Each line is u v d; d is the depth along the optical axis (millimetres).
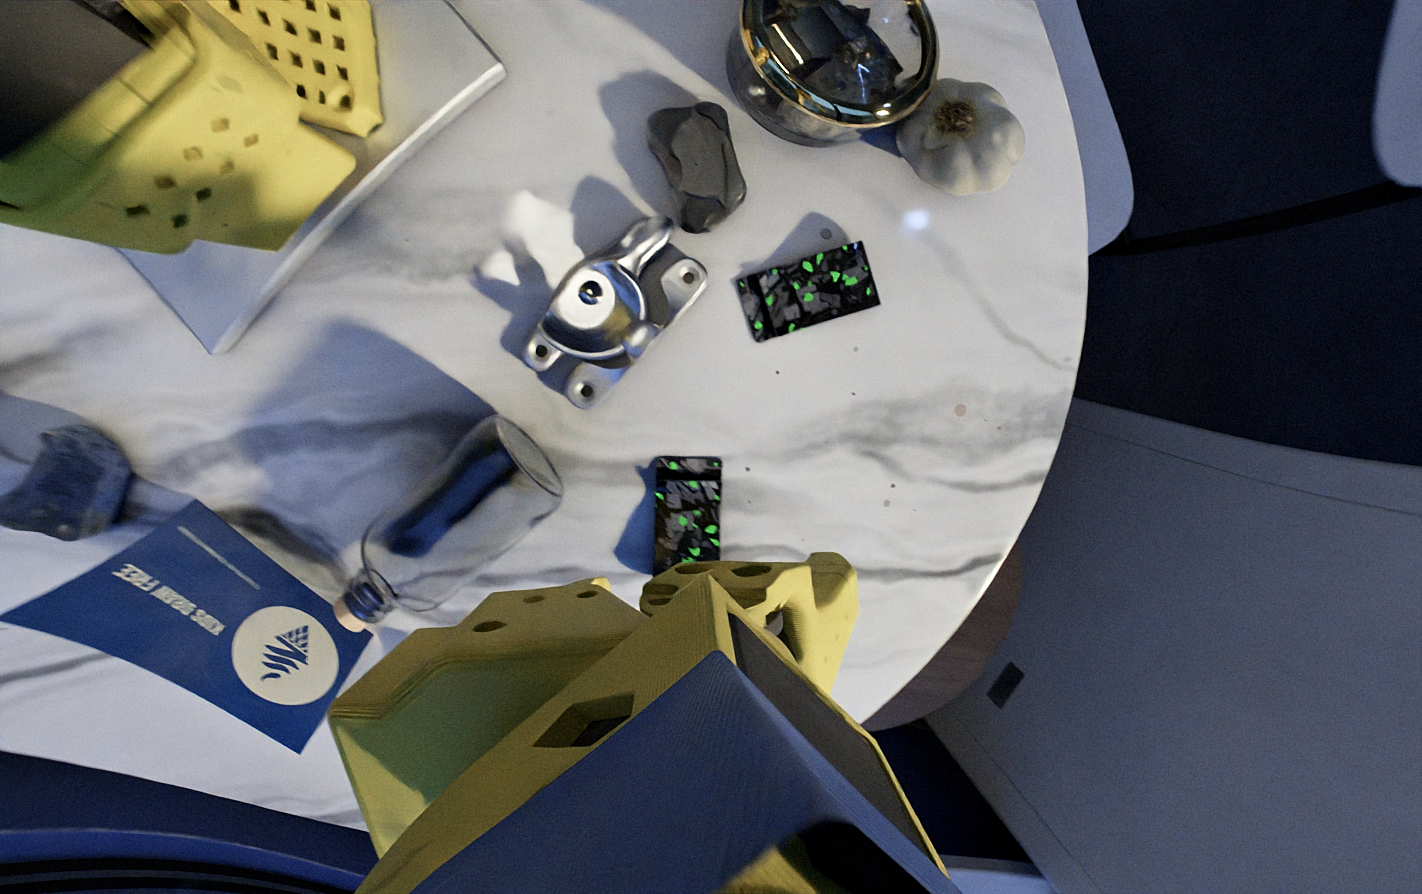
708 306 216
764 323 219
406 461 210
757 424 227
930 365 234
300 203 139
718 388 222
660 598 83
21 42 70
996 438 246
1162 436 752
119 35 75
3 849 350
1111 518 792
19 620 142
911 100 170
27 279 172
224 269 173
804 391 228
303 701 178
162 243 100
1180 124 1018
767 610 77
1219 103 1023
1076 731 668
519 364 210
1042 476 254
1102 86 513
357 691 70
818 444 233
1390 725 427
